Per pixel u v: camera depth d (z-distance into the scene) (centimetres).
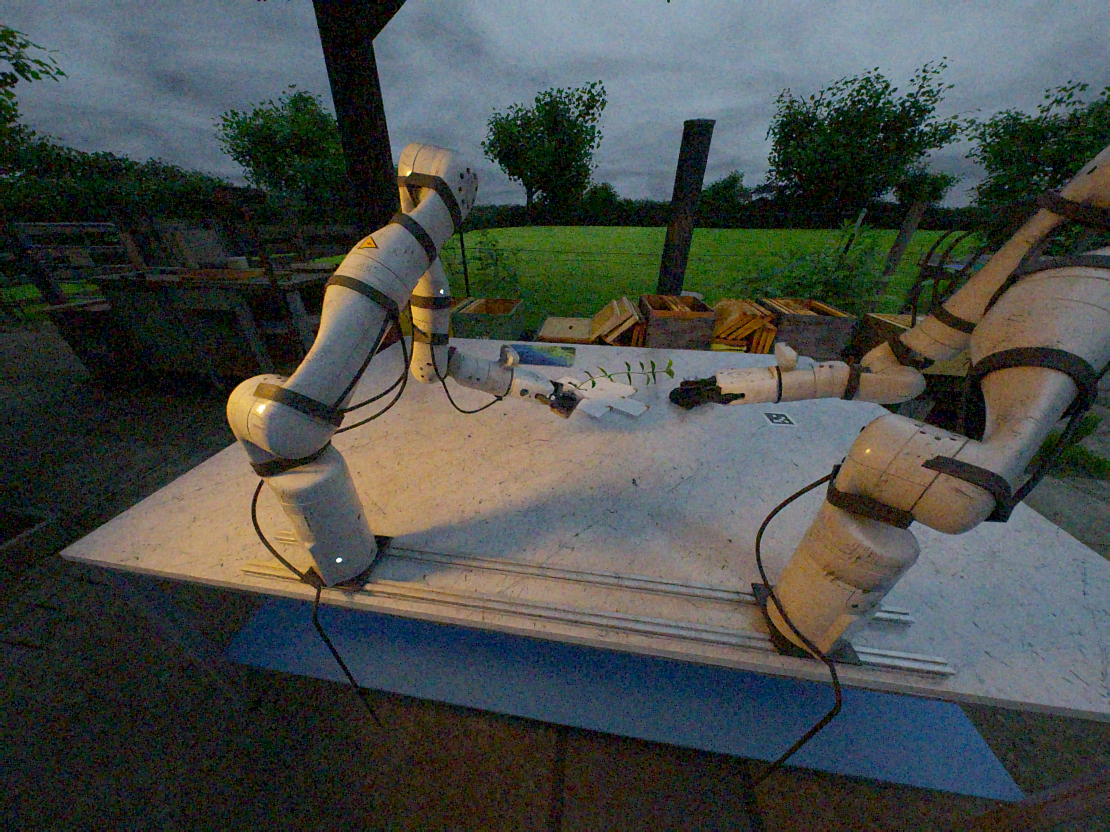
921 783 69.2
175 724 94.0
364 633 94.1
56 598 124.9
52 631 114.6
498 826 78.7
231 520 67.2
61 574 134.3
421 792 83.4
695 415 104.0
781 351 63.2
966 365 201.2
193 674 104.4
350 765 87.4
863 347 238.7
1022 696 42.8
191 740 91.1
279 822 78.9
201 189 937.0
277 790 83.3
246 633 93.7
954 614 51.9
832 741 74.9
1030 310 32.3
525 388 74.4
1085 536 151.7
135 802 81.2
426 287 58.8
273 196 1682.6
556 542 63.3
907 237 327.8
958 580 56.8
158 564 58.6
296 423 38.9
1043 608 52.7
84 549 61.0
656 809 80.9
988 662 46.2
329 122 2537.7
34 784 83.4
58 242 707.5
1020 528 66.5
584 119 3434.8
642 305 241.6
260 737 91.9
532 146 3511.0
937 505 30.1
